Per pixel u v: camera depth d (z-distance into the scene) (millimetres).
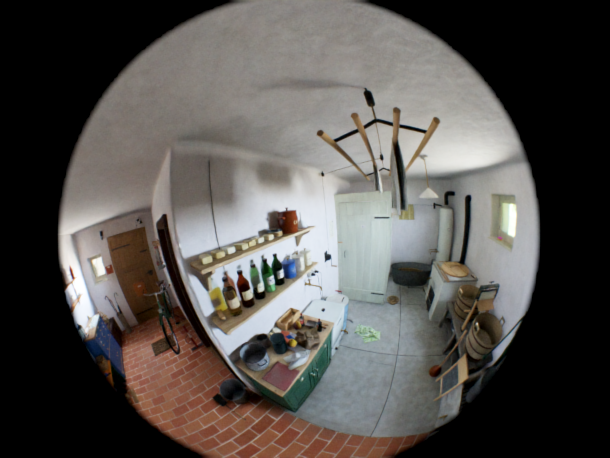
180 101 254
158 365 884
